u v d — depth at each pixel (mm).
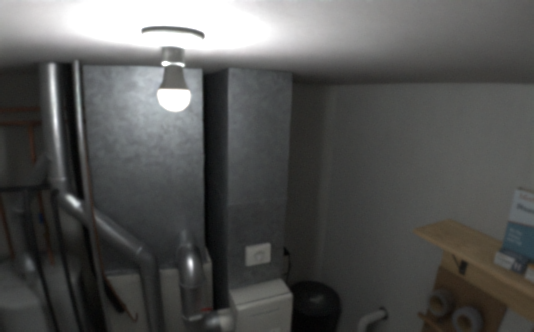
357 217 1954
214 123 1408
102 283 1063
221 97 1231
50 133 941
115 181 1161
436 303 1294
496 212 1086
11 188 959
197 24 440
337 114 2116
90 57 823
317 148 2142
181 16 394
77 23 412
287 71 1179
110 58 858
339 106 2088
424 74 1000
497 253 891
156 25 445
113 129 1117
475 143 1166
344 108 2034
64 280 1268
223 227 1322
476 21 327
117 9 352
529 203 878
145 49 691
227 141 1165
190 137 1240
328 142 2167
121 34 509
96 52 725
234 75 1101
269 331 1271
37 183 1038
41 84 903
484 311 1098
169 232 1296
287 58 797
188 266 1121
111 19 400
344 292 2124
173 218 1289
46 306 1147
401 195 1582
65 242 1617
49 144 948
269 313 1246
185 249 1167
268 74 1151
